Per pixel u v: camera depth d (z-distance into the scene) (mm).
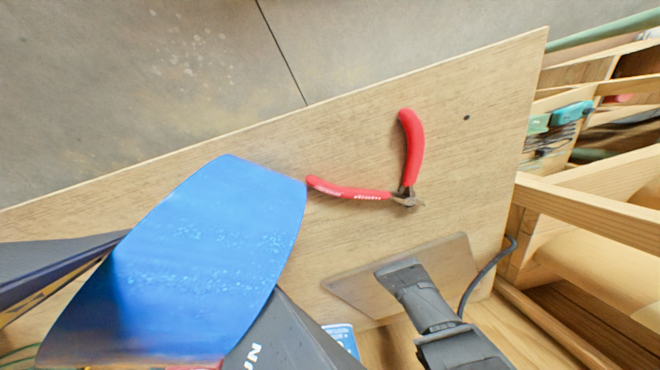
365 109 140
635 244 160
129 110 792
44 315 236
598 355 264
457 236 238
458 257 263
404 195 188
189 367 360
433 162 175
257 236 64
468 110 150
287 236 70
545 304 361
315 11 687
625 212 157
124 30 654
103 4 614
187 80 758
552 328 305
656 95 674
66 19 622
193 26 670
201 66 737
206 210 60
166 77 744
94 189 149
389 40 764
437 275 287
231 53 726
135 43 676
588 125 678
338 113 139
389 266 253
